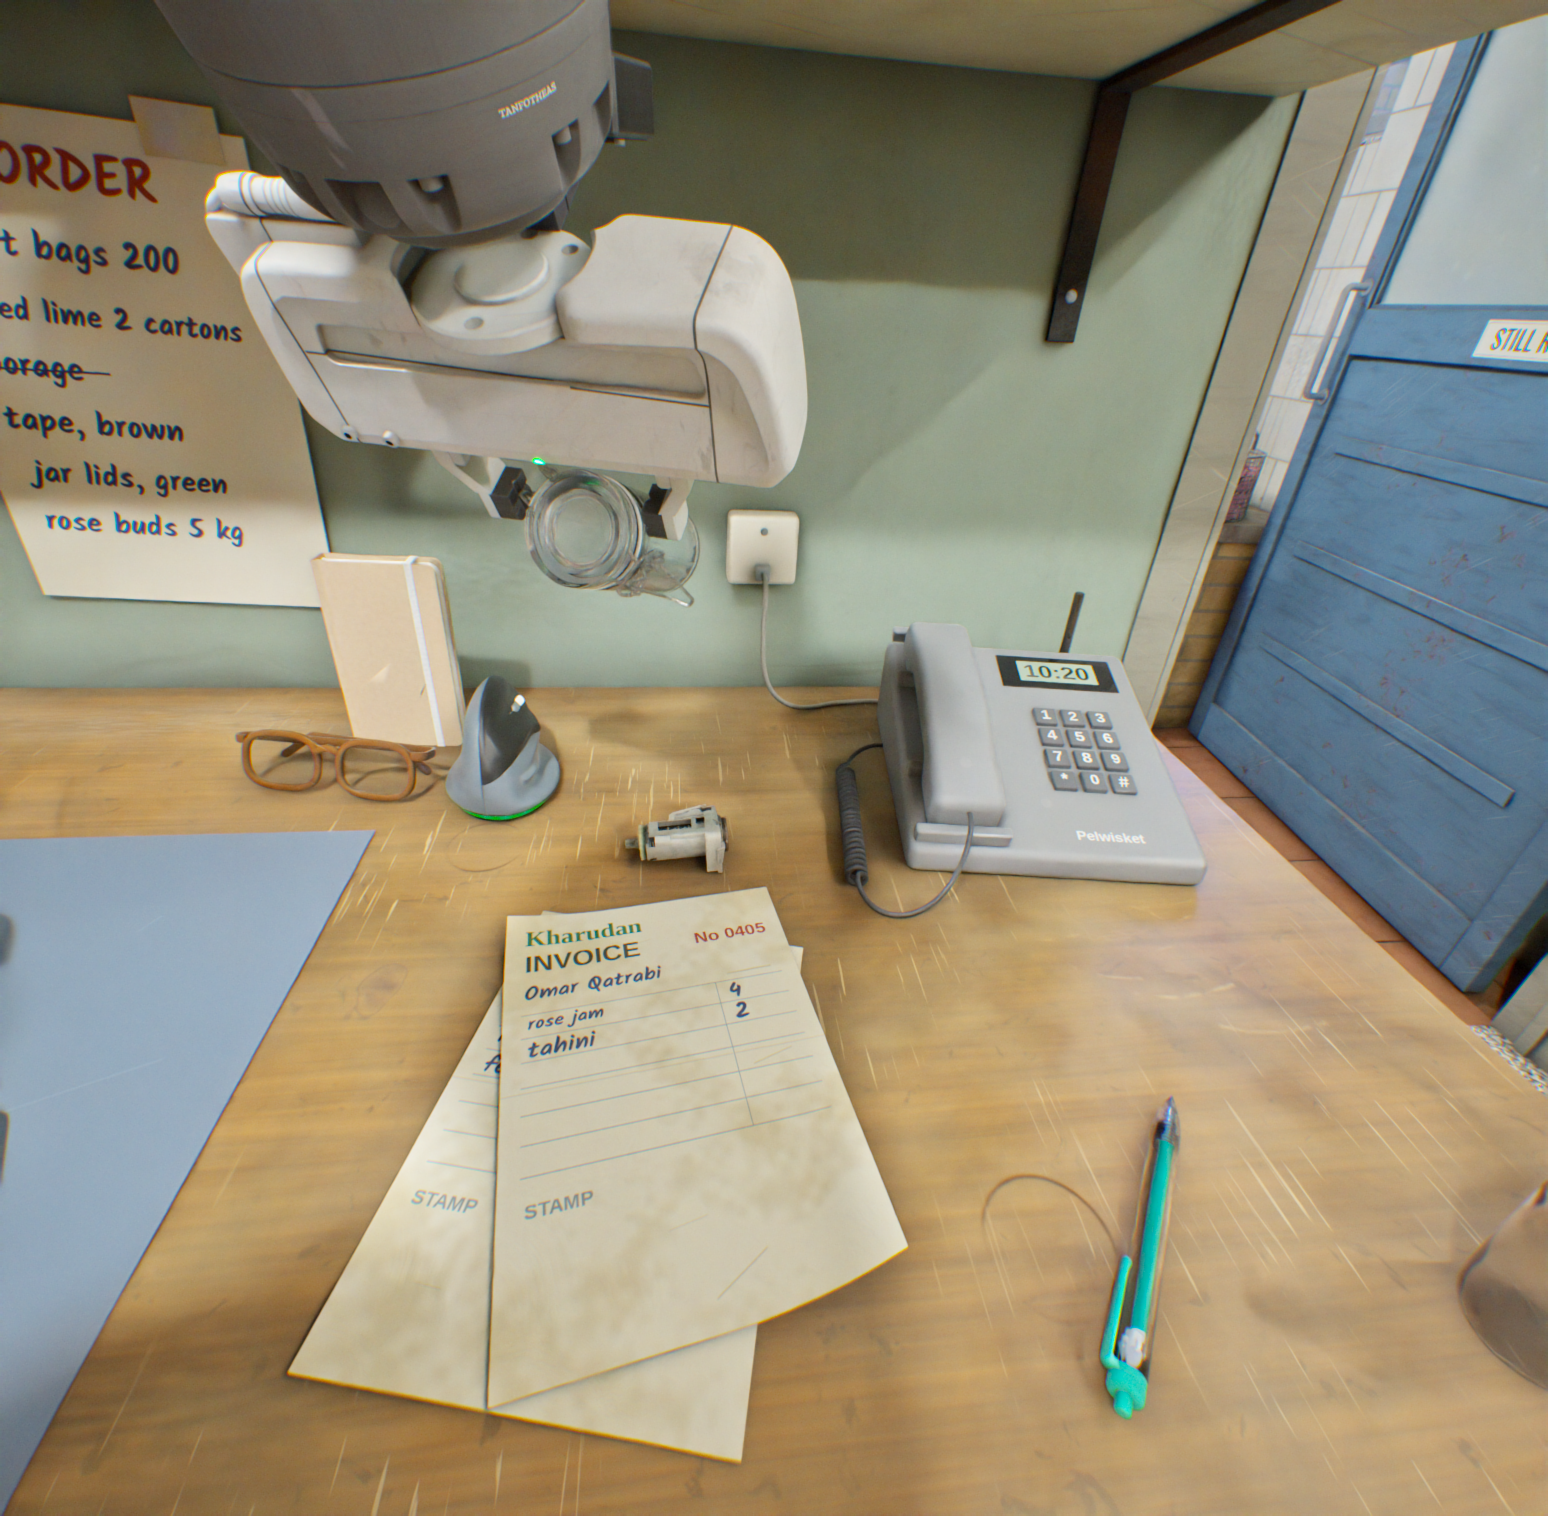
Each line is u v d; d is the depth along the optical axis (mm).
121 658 608
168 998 359
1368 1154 327
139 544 563
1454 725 1448
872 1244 273
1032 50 441
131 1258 267
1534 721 1310
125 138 451
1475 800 1405
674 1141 310
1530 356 1325
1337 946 436
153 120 448
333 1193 289
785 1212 288
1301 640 1831
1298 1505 230
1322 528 1777
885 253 529
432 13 156
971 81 487
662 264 233
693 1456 230
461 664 644
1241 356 589
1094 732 536
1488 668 1388
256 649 617
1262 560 1954
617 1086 329
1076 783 501
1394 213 1604
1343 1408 251
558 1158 301
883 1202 286
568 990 373
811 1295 262
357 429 302
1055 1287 275
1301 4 347
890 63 477
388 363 272
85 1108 312
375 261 243
